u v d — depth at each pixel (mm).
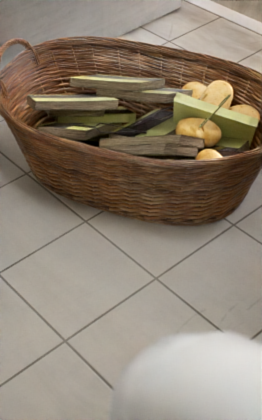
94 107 1319
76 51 1489
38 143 1261
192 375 159
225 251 1248
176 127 1318
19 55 1431
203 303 1159
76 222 1319
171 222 1292
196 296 1171
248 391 146
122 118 1398
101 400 1027
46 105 1292
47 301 1174
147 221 1308
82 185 1305
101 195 1303
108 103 1325
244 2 1989
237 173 1193
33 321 1143
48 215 1337
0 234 1302
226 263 1226
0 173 1439
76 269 1228
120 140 1226
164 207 1266
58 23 1674
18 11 1574
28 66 1454
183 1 2007
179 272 1214
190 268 1220
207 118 1308
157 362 174
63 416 1009
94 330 1125
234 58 1755
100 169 1236
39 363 1080
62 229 1306
